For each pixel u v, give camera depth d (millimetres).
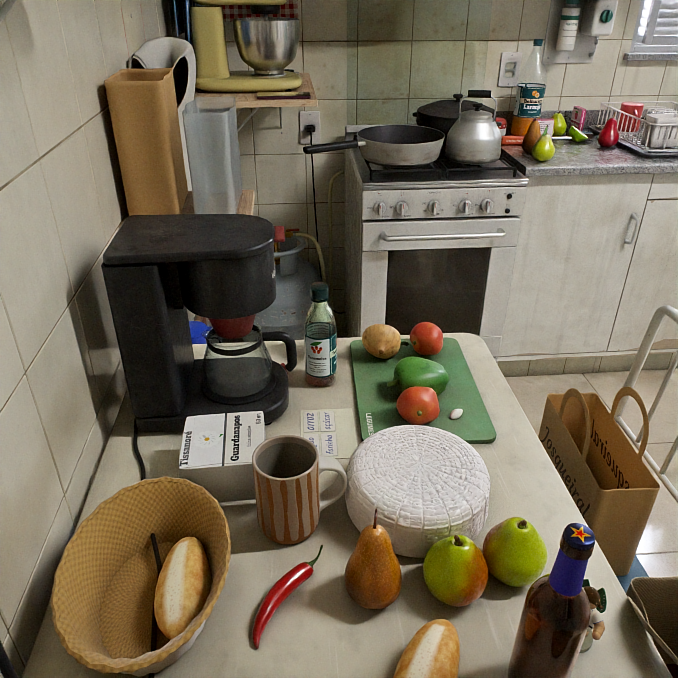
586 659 669
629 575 1115
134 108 1060
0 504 646
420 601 730
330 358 1078
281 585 723
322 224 2545
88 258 961
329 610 719
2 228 678
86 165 971
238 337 977
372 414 1025
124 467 927
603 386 2418
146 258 835
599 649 678
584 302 2250
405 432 885
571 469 1114
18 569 680
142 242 872
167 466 929
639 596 873
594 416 1239
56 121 852
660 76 2359
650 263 2190
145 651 669
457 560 694
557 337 2319
